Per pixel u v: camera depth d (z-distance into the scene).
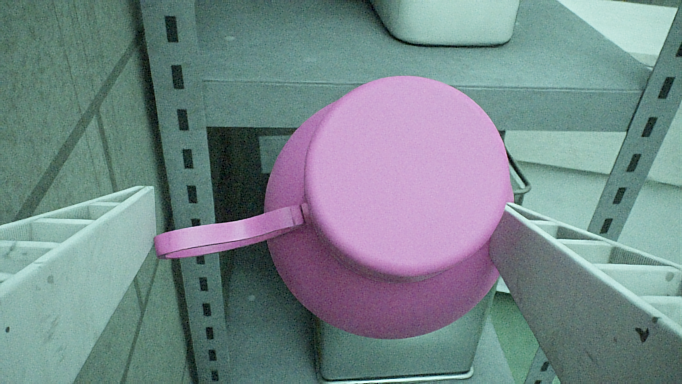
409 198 0.106
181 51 0.443
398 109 0.109
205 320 0.629
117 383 0.406
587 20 1.485
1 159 0.242
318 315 0.149
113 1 0.394
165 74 0.453
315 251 0.133
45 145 0.285
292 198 0.137
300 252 0.136
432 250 0.104
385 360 0.822
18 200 0.257
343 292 0.134
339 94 0.478
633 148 0.532
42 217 0.099
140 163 0.467
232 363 0.866
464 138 0.108
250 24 0.581
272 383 0.841
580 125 0.515
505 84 0.490
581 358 0.088
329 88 0.474
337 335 0.777
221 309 0.620
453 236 0.104
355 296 0.133
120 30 0.411
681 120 1.335
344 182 0.106
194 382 0.735
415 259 0.103
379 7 0.608
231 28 0.568
